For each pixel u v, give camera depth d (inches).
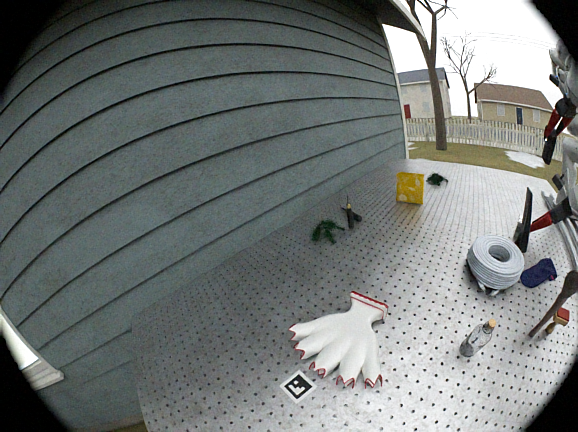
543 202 13.29
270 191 33.78
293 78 31.56
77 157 12.37
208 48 20.22
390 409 6.08
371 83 49.63
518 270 7.88
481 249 11.94
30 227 7.21
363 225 25.46
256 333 14.09
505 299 8.23
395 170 43.29
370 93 49.35
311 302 16.15
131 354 18.99
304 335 12.05
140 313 17.38
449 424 3.15
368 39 45.63
